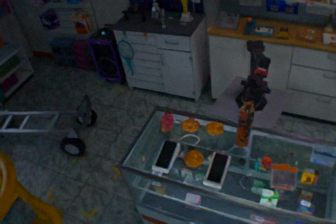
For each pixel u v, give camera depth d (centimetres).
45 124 328.6
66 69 409.0
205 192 136.9
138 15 302.6
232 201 131.7
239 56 259.9
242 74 272.7
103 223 231.0
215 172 139.9
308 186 177.4
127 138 296.8
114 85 364.6
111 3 323.6
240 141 140.7
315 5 232.5
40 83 392.9
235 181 188.7
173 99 331.0
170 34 266.8
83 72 396.4
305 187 176.4
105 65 348.7
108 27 329.9
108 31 332.8
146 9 309.2
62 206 246.6
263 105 186.8
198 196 174.5
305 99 261.5
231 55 262.8
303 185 178.6
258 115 182.3
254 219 159.0
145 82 332.6
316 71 236.4
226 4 269.0
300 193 174.9
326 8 229.8
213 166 141.7
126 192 250.6
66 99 357.4
